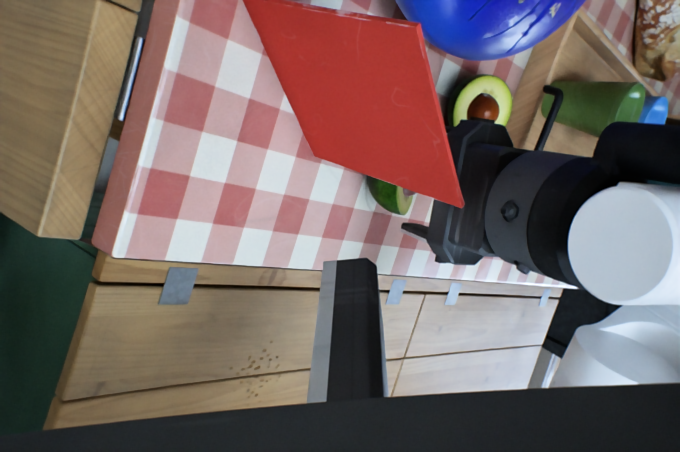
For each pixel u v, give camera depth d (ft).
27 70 1.651
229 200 1.782
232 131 1.714
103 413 2.986
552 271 1.470
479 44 1.779
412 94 1.442
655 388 0.264
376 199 2.122
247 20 1.642
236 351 3.488
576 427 0.251
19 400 3.129
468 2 1.634
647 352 1.458
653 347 1.473
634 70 3.264
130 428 0.278
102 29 1.516
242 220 1.841
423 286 4.732
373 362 0.358
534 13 1.744
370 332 0.384
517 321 6.228
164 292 3.000
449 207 1.769
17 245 3.293
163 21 1.531
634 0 3.270
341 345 0.373
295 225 2.011
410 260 2.573
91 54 1.515
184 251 1.726
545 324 6.786
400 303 4.574
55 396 2.855
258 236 1.908
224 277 3.247
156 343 3.071
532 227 1.458
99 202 3.735
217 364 3.414
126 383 3.022
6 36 1.723
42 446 0.277
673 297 1.195
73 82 1.525
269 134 1.812
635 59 3.472
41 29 1.625
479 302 5.501
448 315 5.166
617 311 1.517
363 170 1.831
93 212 3.450
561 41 2.655
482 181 1.681
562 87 2.851
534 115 2.685
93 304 2.762
